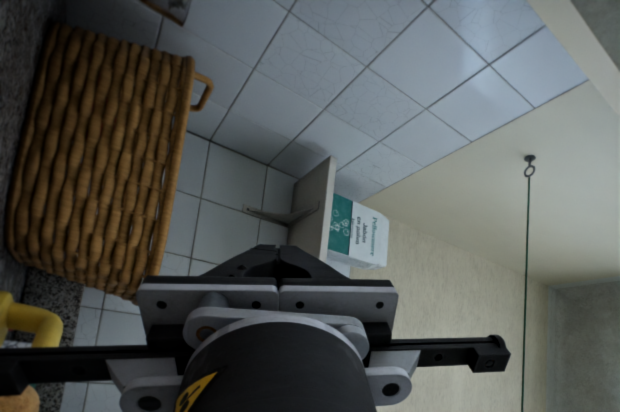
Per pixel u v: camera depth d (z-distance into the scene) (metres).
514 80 0.669
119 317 0.794
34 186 0.469
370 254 1.051
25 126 0.464
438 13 0.559
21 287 0.659
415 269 1.349
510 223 1.248
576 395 1.877
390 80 0.693
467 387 1.492
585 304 1.909
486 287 1.608
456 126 0.801
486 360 0.146
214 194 0.929
